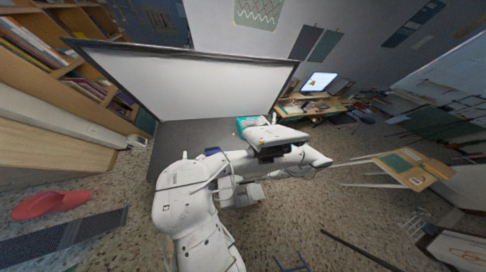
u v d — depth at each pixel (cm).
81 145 108.5
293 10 81.7
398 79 222.5
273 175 48.7
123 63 56.9
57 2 97.2
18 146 74.1
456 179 150.4
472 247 104.2
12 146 71.9
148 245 94.4
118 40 171.4
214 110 109.1
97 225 81.6
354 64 150.8
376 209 141.0
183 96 84.9
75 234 69.6
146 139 163.2
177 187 17.9
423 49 157.5
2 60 59.3
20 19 77.7
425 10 106.1
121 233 97.0
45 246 63.3
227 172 24.5
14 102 70.7
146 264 87.4
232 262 18.0
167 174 19.2
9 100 69.1
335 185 156.2
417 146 249.3
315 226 119.7
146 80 67.5
